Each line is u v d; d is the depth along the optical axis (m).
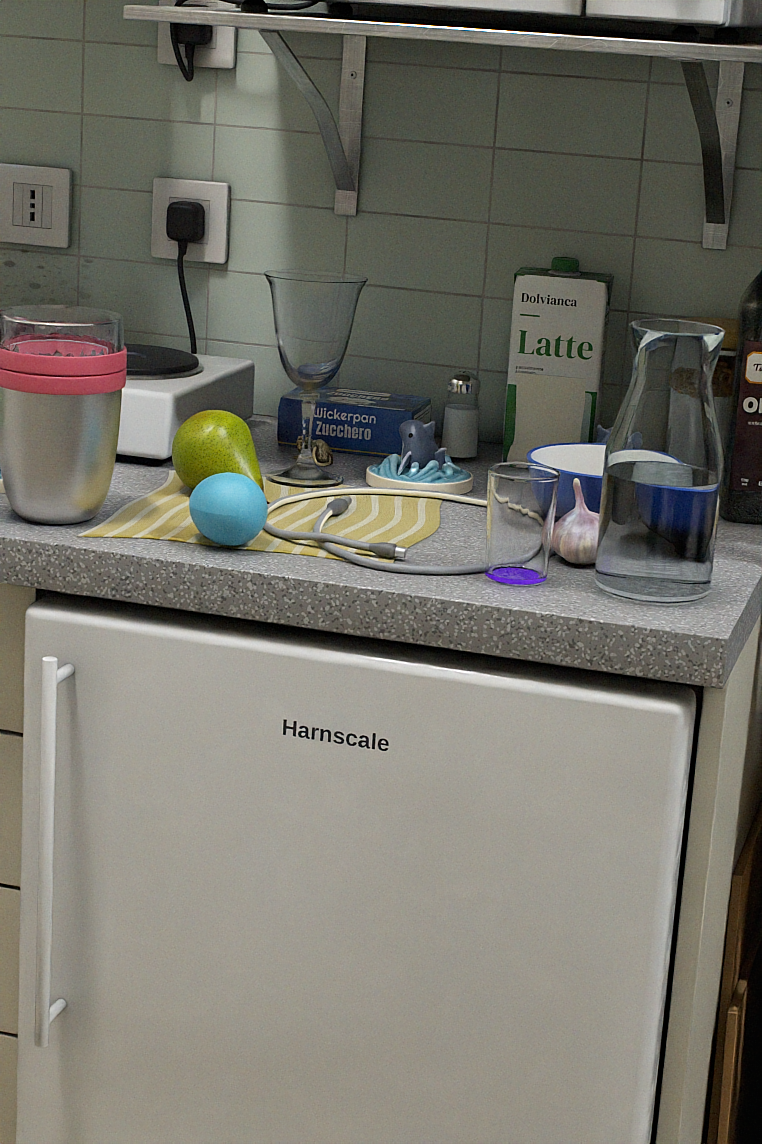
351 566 1.711
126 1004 1.807
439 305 2.200
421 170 2.172
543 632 1.621
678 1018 1.706
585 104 2.108
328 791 1.705
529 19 2.105
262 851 1.735
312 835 1.718
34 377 1.724
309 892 1.731
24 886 1.811
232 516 1.709
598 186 2.124
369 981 1.734
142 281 2.289
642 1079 1.686
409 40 2.144
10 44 2.269
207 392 2.085
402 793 1.686
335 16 1.930
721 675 1.588
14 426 1.747
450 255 2.184
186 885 1.763
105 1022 1.817
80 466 1.756
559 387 2.069
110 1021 1.816
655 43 1.703
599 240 2.136
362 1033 1.748
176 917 1.773
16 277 2.331
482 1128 1.736
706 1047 1.853
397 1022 1.736
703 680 1.593
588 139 2.116
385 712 1.674
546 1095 1.712
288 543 1.764
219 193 2.230
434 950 1.711
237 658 1.701
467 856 1.683
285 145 2.208
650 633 1.596
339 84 2.176
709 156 2.006
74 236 2.300
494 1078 1.722
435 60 2.141
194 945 1.774
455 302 2.194
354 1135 1.772
